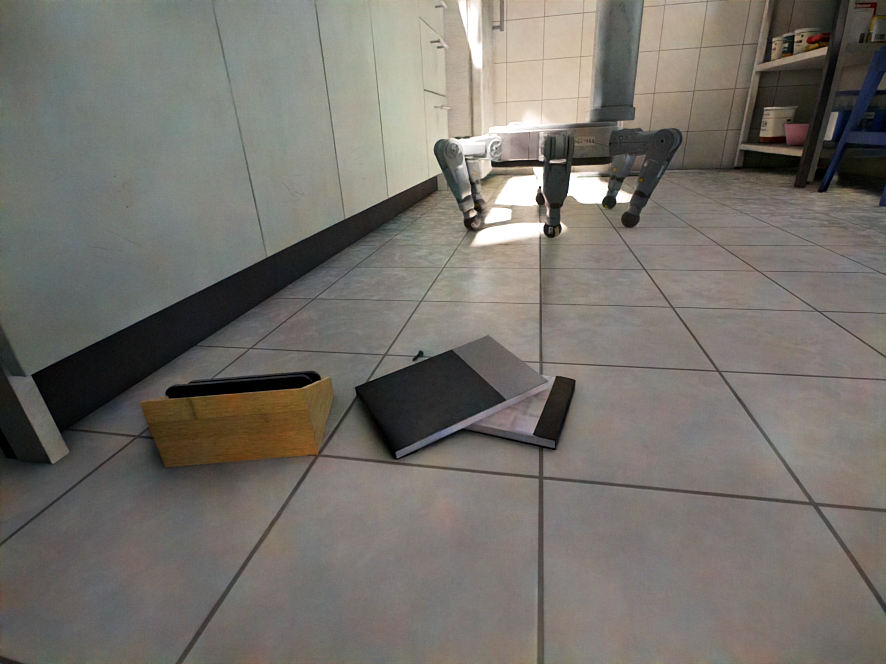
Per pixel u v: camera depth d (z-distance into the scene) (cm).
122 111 44.8
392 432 41.0
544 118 253.4
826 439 38.7
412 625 26.1
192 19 53.3
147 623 27.0
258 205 67.8
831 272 78.7
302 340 63.9
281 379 40.9
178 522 34.2
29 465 41.5
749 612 25.6
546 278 83.6
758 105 229.9
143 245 48.0
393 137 129.5
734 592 26.8
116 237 44.8
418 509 34.2
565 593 27.4
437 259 99.9
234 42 60.8
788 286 73.4
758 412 42.8
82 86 40.7
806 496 33.1
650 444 39.5
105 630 26.8
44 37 37.2
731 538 30.2
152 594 28.8
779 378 48.1
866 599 25.7
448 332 63.7
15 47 35.0
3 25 34.0
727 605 26.1
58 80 38.6
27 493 38.1
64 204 39.7
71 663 25.1
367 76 108.2
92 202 42.2
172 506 35.8
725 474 35.6
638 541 30.4
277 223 73.0
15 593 29.3
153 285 49.5
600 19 109.1
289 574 29.6
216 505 35.7
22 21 35.4
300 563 30.4
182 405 37.7
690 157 246.5
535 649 24.5
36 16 36.4
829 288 71.7
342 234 112.0
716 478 35.3
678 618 25.6
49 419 41.0
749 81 226.5
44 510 36.1
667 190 179.2
